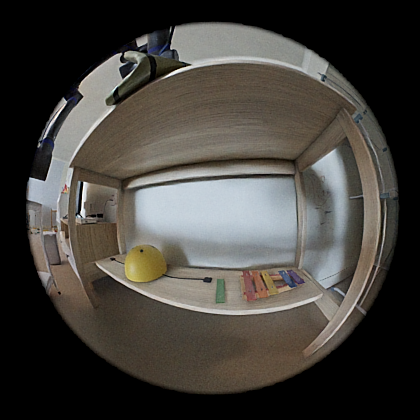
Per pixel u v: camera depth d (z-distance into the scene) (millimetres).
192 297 270
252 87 119
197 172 474
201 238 526
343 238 365
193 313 416
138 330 219
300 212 386
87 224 379
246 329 291
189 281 363
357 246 313
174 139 293
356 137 60
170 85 111
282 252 452
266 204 479
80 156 200
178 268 467
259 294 239
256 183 490
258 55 395
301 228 375
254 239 482
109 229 544
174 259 549
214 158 439
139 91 102
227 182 515
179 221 551
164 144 311
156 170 517
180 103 163
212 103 170
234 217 503
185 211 547
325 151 191
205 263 518
